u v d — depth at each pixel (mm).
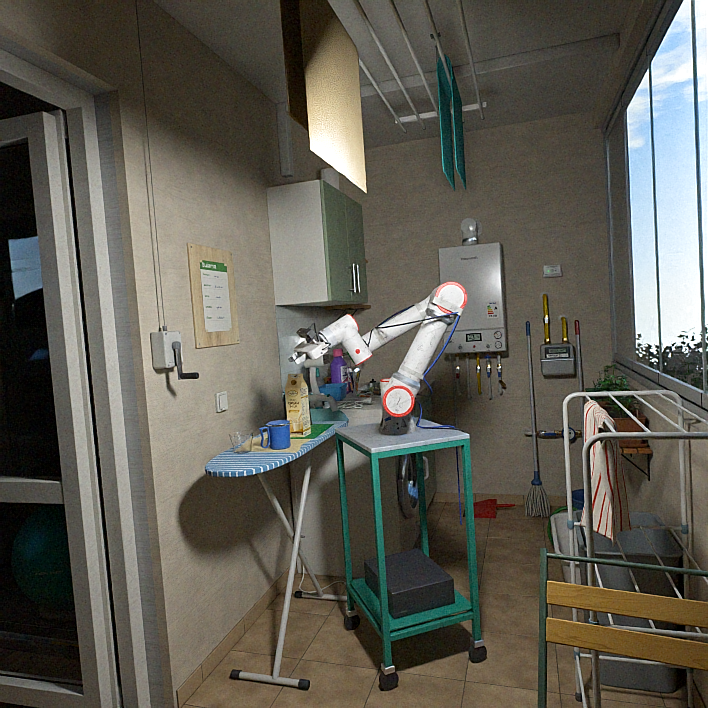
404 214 3853
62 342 1807
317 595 2646
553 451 3672
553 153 3535
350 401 3053
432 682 1993
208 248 2265
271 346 2809
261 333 2709
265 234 2806
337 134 1485
